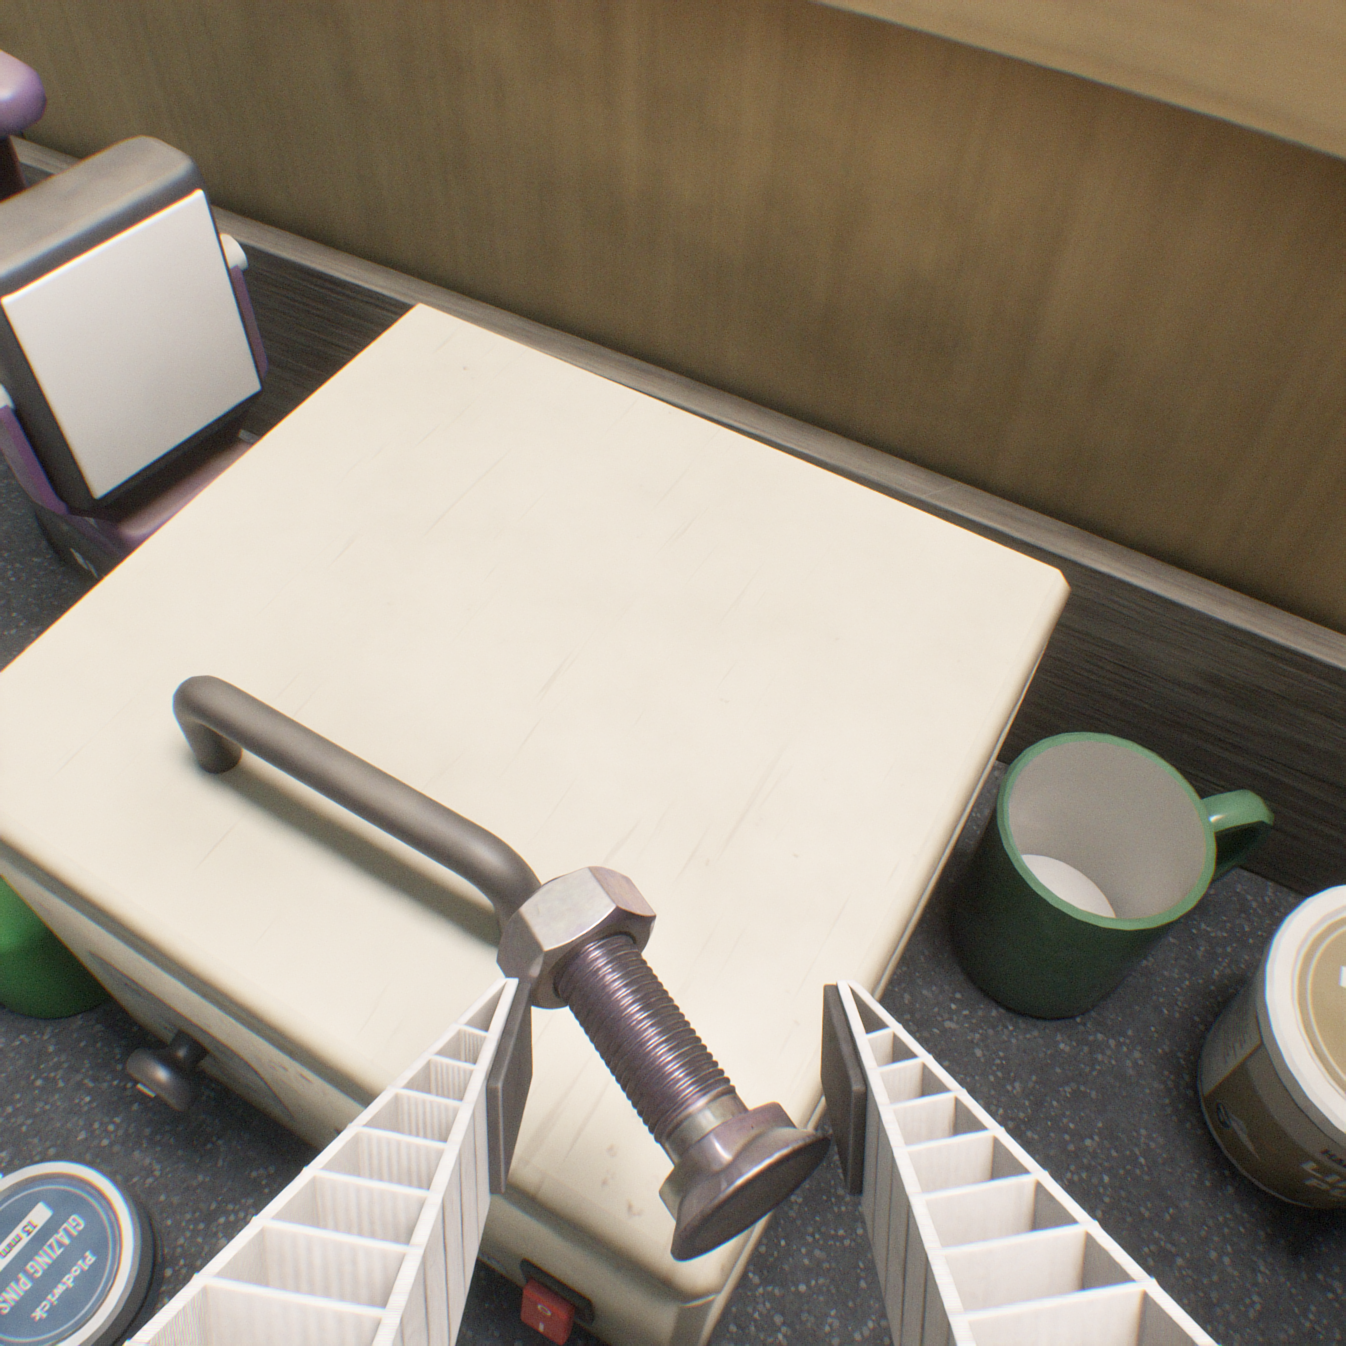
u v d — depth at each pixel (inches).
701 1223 6.05
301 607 13.70
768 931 11.54
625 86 16.64
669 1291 9.91
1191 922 20.13
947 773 12.69
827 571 14.33
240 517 14.51
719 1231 6.43
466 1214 5.31
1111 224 14.70
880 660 13.56
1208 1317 16.40
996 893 17.35
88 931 13.19
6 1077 17.76
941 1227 4.82
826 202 16.47
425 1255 4.43
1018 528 18.10
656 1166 10.19
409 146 19.38
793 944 11.47
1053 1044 18.78
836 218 16.58
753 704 13.13
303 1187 4.81
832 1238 16.94
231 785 12.26
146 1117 17.53
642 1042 6.74
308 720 12.78
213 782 12.28
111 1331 14.89
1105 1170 17.62
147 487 20.64
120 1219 15.50
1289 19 11.28
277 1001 10.94
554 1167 10.15
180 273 17.68
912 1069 6.02
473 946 11.33
